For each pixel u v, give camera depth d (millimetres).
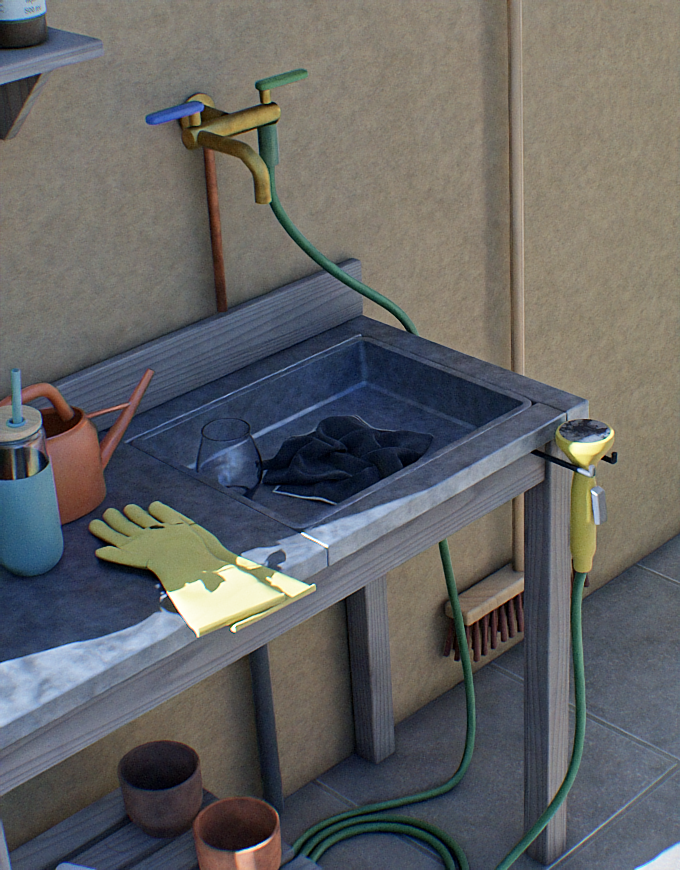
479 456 2109
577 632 2316
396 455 2183
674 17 2935
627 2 2820
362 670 2740
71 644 1755
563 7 2696
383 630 2720
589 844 2617
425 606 2882
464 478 2084
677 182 3090
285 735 2698
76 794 2379
